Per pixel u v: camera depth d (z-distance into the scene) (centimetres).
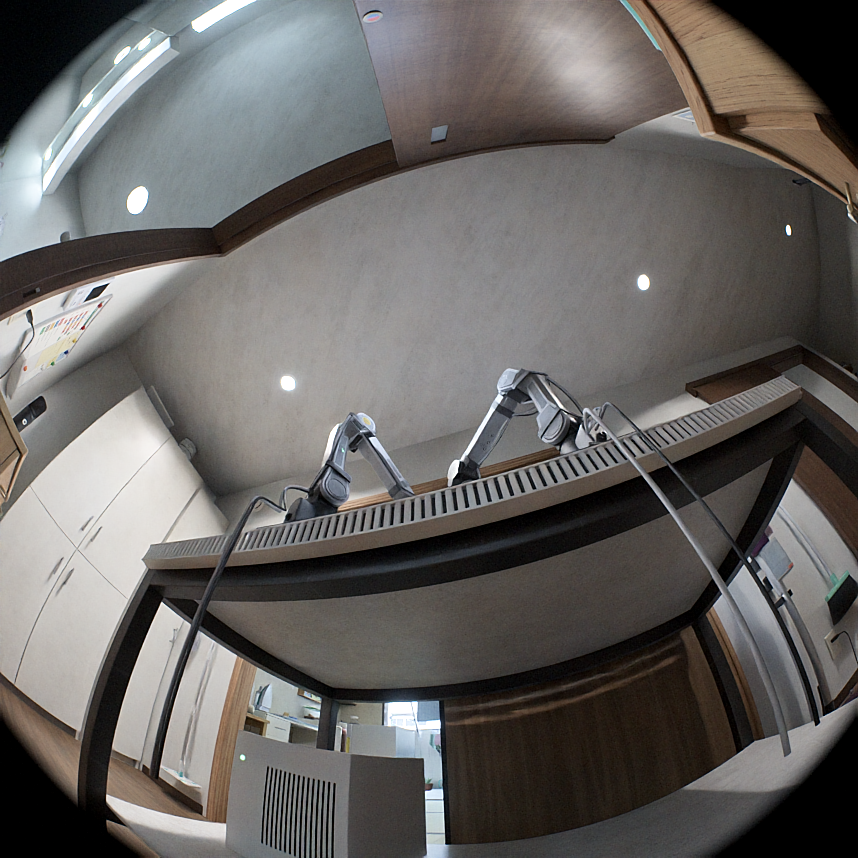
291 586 35.8
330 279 159.6
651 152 110.0
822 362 112.6
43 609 44.1
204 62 60.4
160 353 172.6
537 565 41.5
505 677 73.5
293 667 70.4
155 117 76.7
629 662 69.8
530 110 61.2
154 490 142.4
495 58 31.6
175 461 165.7
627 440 33.0
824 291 121.3
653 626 66.9
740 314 161.5
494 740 63.9
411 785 38.3
